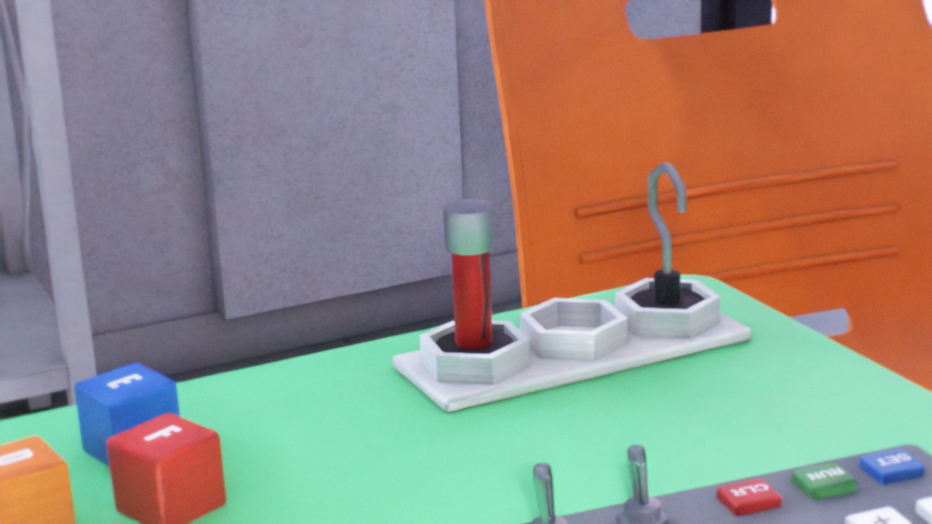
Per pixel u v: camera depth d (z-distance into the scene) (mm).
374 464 618
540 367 684
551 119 1268
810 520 515
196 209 2523
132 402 613
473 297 671
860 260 1378
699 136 1325
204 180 2507
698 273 1336
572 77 1284
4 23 2174
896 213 1375
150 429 584
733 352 706
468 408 662
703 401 659
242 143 2471
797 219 1355
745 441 624
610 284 1302
